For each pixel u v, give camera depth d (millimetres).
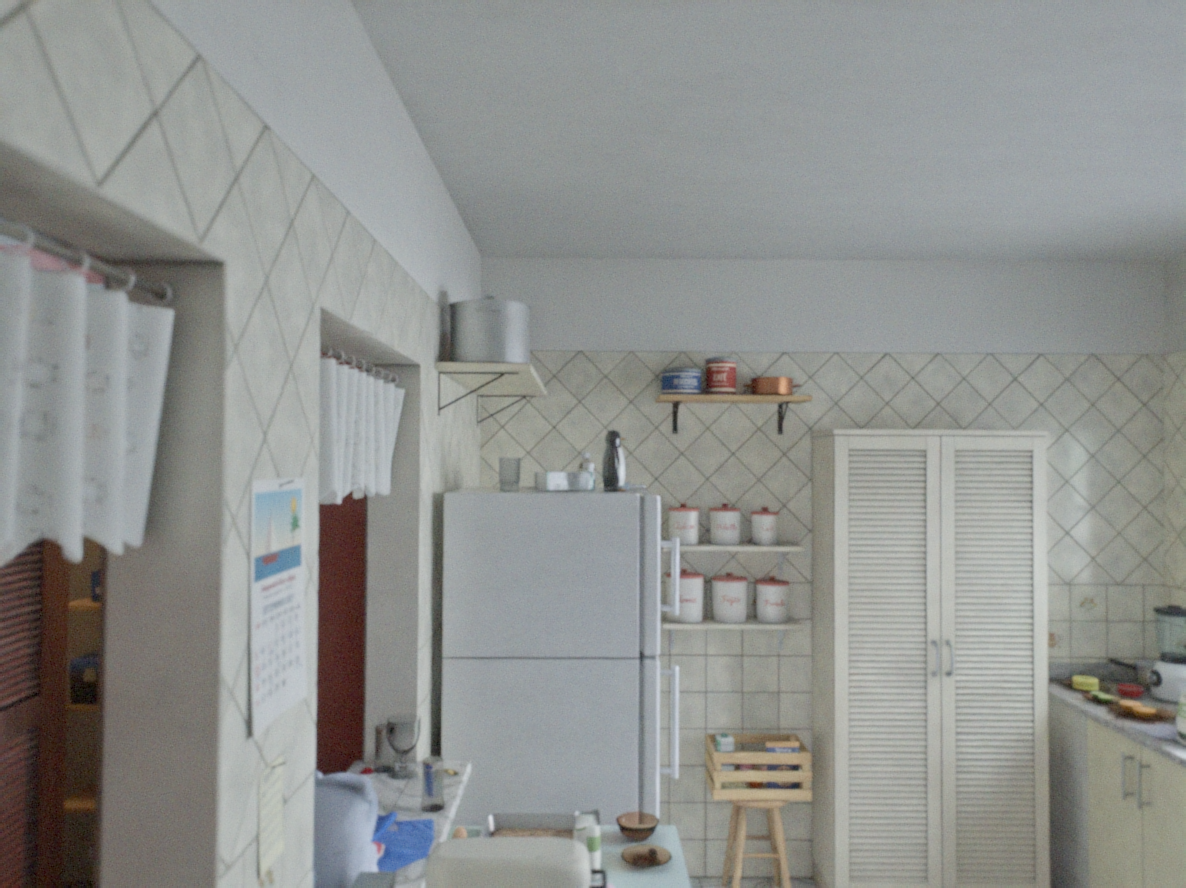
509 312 2895
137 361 1125
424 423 2651
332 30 1694
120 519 1053
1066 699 3747
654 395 4084
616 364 4084
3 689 2757
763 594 3922
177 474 1188
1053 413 4108
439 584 2944
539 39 1974
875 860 3695
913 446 3716
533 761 2775
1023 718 3710
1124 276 4123
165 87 1020
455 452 3289
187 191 1076
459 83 2206
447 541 2780
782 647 4064
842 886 3688
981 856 3701
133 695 1183
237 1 1237
